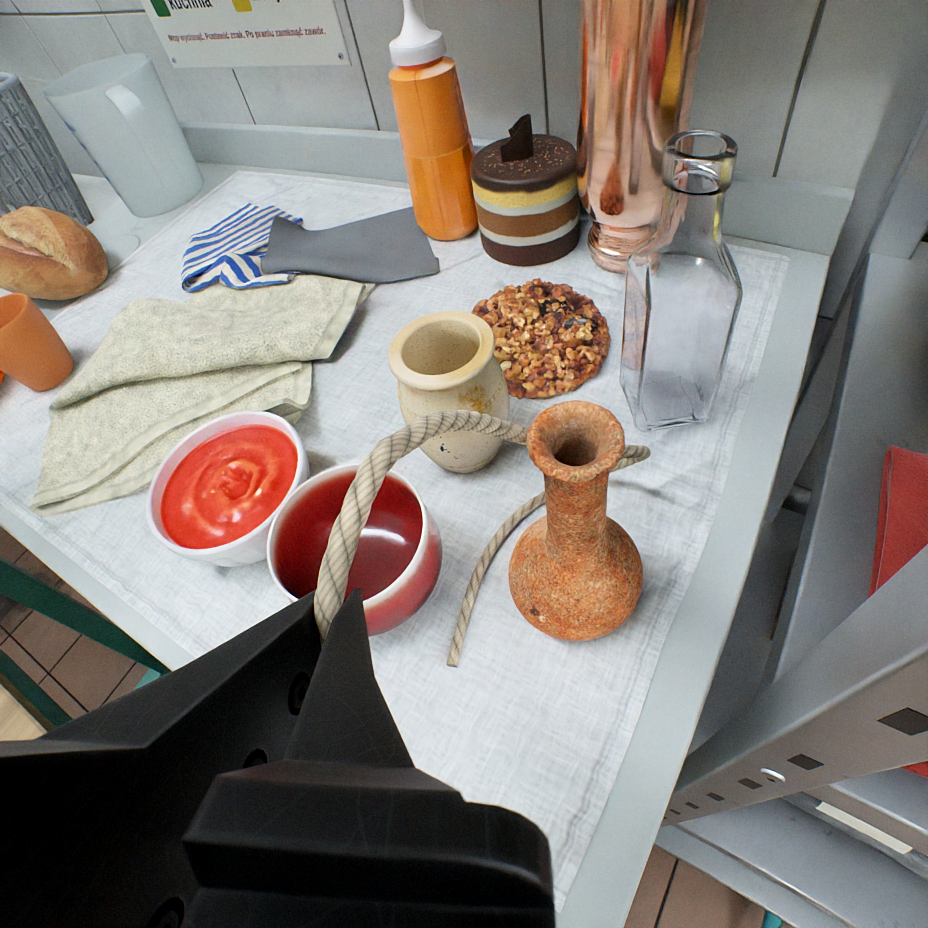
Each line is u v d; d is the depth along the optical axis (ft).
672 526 0.992
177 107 2.319
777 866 1.545
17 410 1.514
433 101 1.315
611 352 1.268
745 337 1.235
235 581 1.065
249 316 1.467
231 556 0.971
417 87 1.287
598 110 1.075
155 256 1.915
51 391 1.539
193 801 0.246
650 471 1.067
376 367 1.359
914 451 0.929
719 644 0.862
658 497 1.031
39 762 0.172
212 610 1.035
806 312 1.260
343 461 1.201
